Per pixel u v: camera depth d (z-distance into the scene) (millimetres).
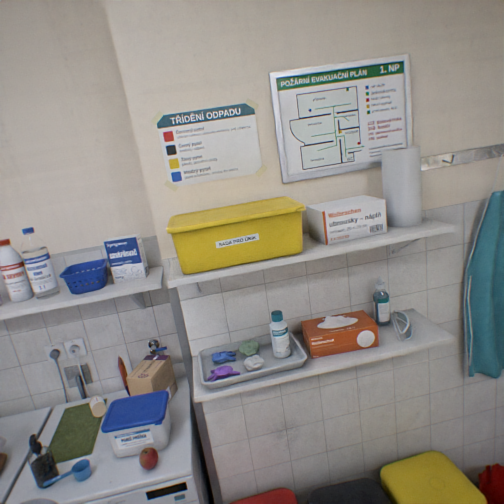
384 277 1385
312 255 1064
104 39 1411
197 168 1187
